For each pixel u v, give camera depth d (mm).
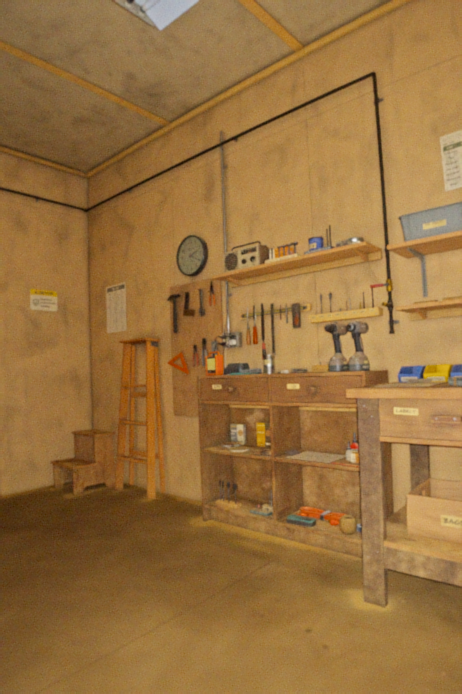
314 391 2263
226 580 1973
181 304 3327
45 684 1295
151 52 2613
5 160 3636
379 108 2328
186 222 3314
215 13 2327
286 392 2376
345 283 2468
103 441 3686
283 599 1784
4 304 3589
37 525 2775
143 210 3656
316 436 2579
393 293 2289
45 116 3224
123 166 3848
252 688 1266
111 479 3720
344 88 2433
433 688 1217
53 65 2665
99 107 3157
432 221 1933
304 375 2303
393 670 1310
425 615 1603
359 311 2347
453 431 1521
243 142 2952
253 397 2523
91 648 1483
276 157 2775
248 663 1384
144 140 3609
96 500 3317
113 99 3052
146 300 3622
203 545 2391
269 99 2810
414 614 1615
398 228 2269
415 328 2214
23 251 3730
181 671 1355
